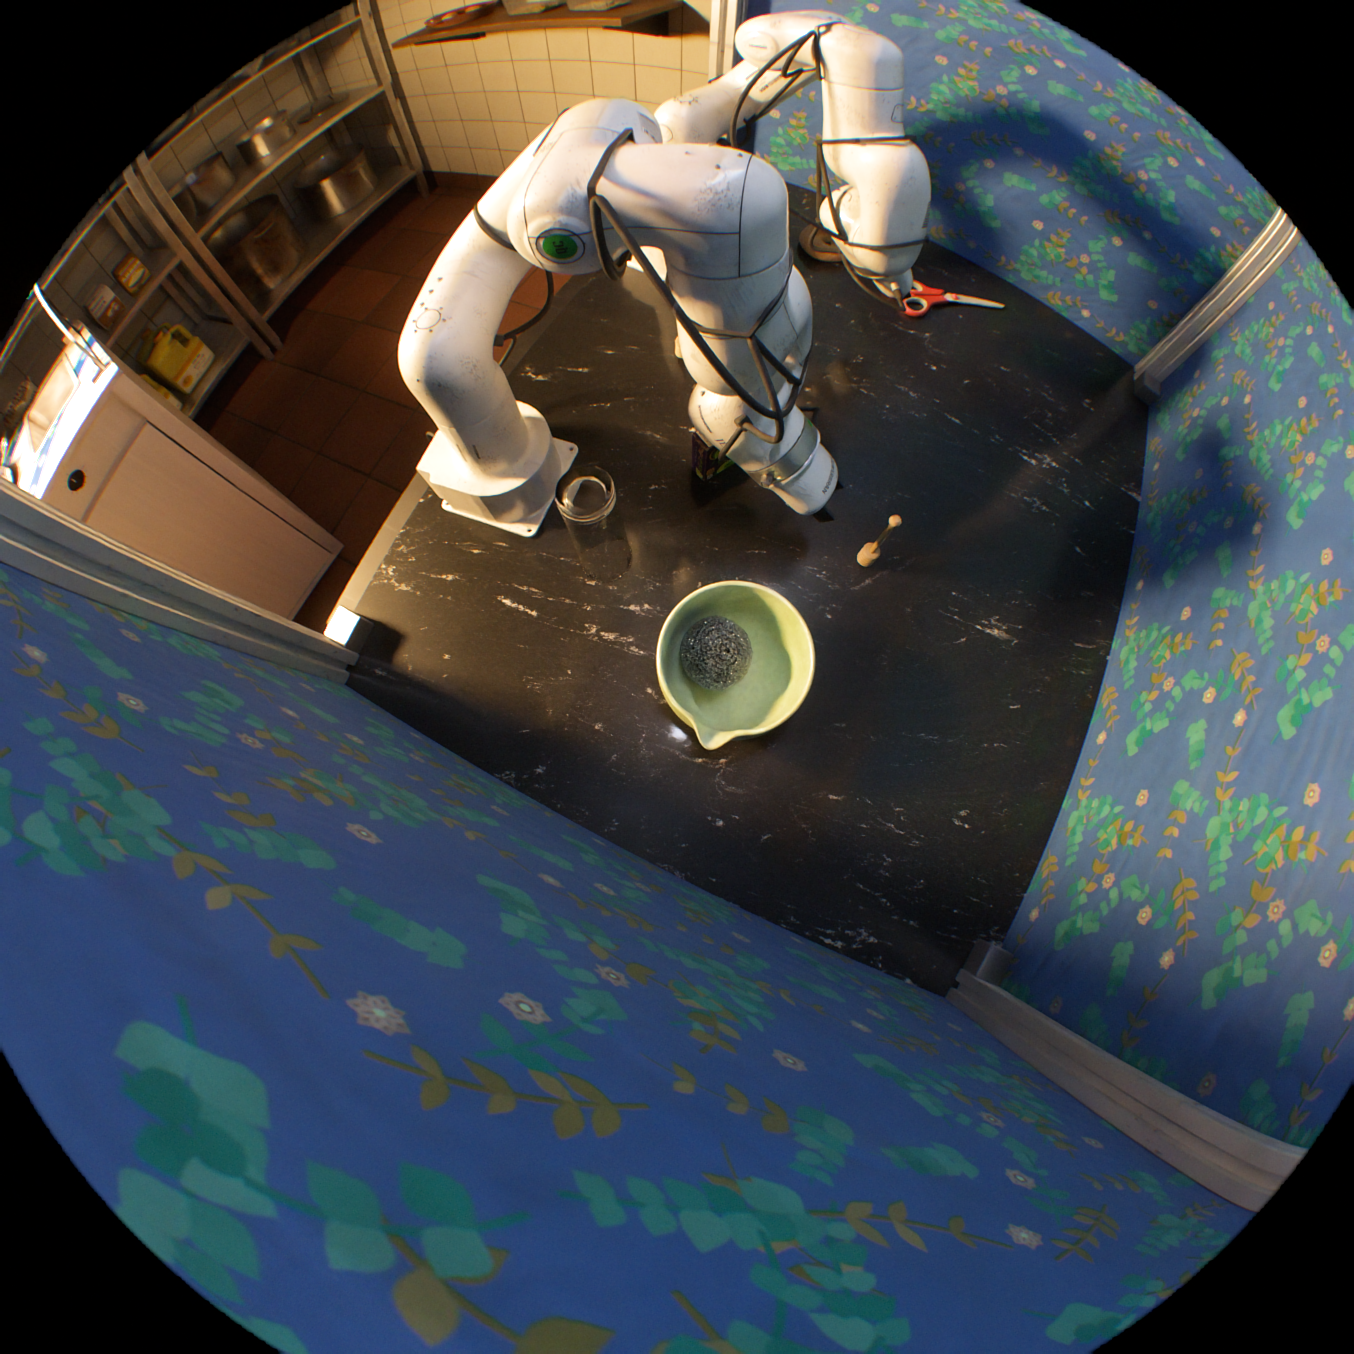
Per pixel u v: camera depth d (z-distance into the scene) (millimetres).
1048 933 521
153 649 268
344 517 1503
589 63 993
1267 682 345
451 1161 90
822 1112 191
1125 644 612
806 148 661
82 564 234
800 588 643
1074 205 511
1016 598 648
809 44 275
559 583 640
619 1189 105
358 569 643
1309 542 309
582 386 676
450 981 167
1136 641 590
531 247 268
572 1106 133
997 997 493
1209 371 523
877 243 454
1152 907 392
